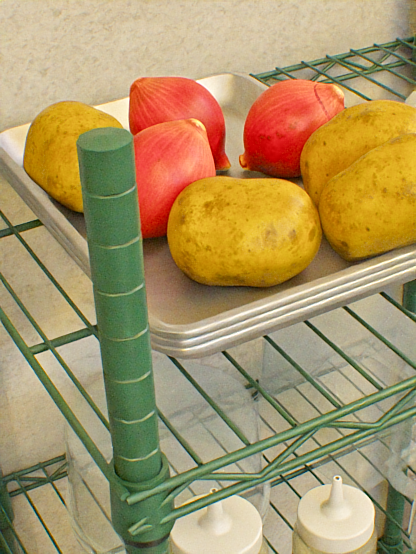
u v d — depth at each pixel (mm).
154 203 697
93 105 877
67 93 949
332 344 649
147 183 694
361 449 1402
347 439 616
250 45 1022
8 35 894
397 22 1098
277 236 642
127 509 561
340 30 1067
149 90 780
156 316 658
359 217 638
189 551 739
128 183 466
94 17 927
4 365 1052
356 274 647
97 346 1100
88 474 1177
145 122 777
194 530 755
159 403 1180
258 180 664
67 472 1139
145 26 956
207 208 653
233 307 663
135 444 541
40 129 764
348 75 1078
